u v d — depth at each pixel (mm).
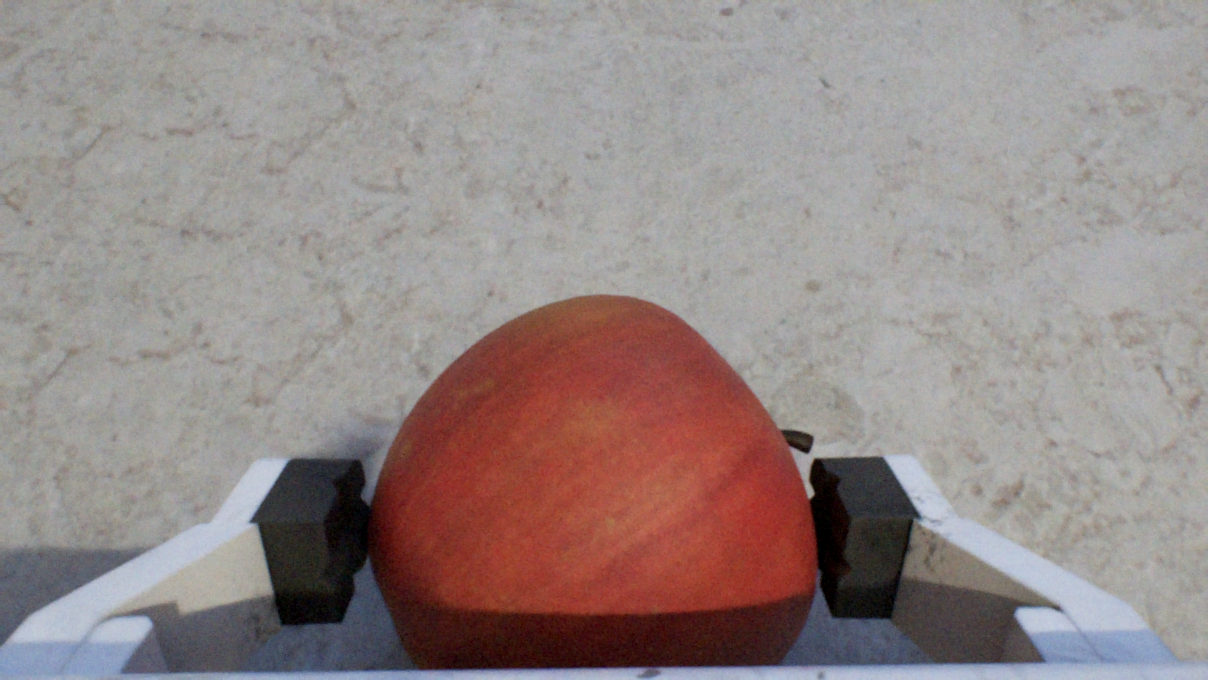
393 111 185
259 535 96
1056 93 194
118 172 176
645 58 194
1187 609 149
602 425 92
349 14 195
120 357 160
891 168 184
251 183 176
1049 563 89
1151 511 156
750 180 181
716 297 170
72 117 181
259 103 184
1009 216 180
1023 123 190
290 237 171
